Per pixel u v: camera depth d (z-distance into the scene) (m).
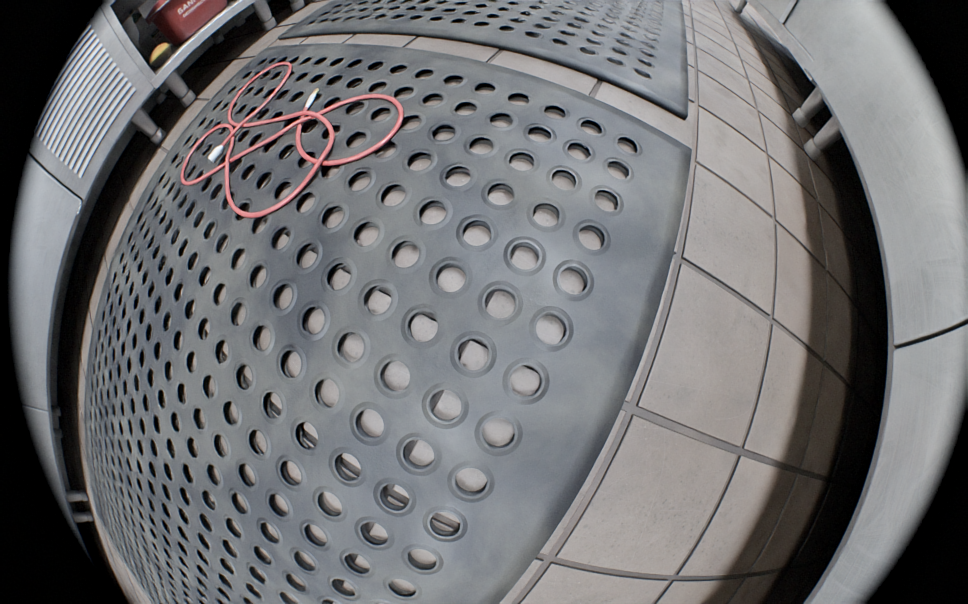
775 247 0.275
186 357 0.209
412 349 0.222
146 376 0.195
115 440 0.149
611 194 0.278
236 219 0.268
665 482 0.202
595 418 0.209
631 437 0.215
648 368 0.235
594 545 0.186
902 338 0.072
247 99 0.325
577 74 0.337
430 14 0.379
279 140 0.288
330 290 0.234
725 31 0.503
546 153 0.276
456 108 0.308
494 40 0.344
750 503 0.185
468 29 0.356
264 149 0.298
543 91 0.306
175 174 0.286
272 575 0.147
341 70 0.327
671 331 0.240
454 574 0.169
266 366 0.213
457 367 0.219
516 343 0.225
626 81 0.323
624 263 0.245
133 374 0.192
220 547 0.145
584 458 0.201
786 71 0.494
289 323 0.225
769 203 0.290
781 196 0.297
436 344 0.224
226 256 0.242
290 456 0.192
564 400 0.213
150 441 0.169
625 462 0.209
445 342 0.225
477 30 0.354
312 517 0.177
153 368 0.200
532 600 0.168
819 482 0.176
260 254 0.243
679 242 0.270
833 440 0.193
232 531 0.165
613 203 0.275
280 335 0.222
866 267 0.276
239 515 0.166
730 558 0.165
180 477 0.165
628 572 0.177
